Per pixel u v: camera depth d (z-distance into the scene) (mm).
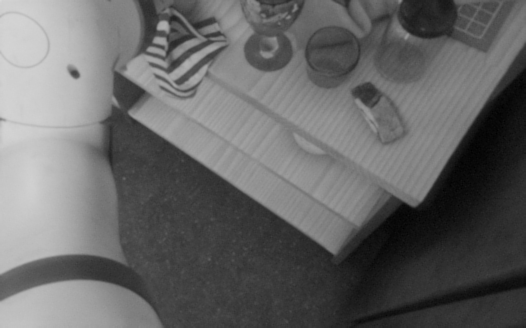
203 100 1223
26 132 440
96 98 456
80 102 444
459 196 875
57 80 427
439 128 778
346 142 771
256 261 1496
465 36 834
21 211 354
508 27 842
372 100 768
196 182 1587
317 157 1168
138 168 1605
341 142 771
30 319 238
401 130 761
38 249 303
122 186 1583
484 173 811
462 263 611
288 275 1481
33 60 417
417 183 746
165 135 1538
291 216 1443
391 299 866
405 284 835
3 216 360
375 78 811
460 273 594
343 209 1122
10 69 422
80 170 406
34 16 404
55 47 416
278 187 1475
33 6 402
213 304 1453
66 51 421
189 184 1584
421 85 806
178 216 1547
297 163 1162
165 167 1606
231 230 1530
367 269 1434
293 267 1490
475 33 836
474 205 736
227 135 1189
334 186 1142
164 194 1573
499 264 498
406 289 805
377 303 965
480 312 487
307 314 1443
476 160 943
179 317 1441
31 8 402
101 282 274
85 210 362
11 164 409
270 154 1171
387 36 839
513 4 854
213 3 865
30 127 438
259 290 1466
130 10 502
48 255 294
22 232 329
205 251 1508
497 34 838
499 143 854
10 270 278
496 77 809
